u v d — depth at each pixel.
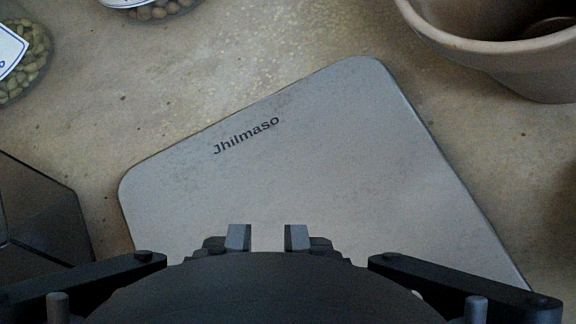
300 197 0.450
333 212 0.438
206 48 0.556
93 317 0.136
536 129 0.433
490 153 0.438
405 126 0.445
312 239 0.269
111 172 0.538
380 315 0.118
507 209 0.419
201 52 0.556
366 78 0.470
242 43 0.545
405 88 0.478
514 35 0.455
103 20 0.613
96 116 0.567
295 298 0.118
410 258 0.228
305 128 0.470
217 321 0.108
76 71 0.598
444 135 0.454
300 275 0.130
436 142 0.434
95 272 0.210
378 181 0.436
